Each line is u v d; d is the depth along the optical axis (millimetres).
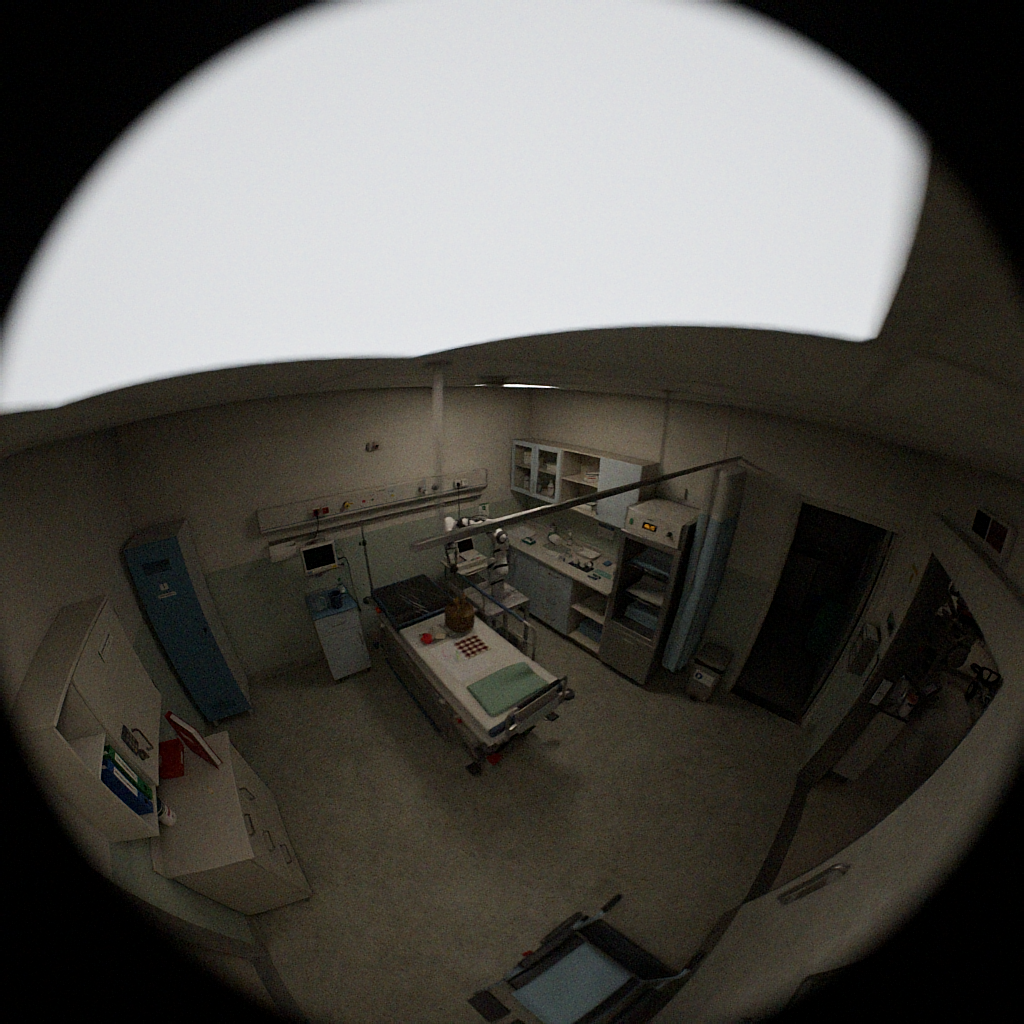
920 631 1154
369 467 3106
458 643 2541
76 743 345
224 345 208
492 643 2572
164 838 567
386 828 1673
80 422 417
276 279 109
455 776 2175
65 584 671
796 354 231
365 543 3035
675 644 2803
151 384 312
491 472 4142
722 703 2806
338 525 3041
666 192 61
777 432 2253
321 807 1699
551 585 3773
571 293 170
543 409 4112
